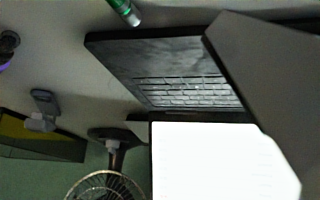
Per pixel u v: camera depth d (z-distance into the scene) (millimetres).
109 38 235
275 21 203
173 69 278
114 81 357
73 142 851
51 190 901
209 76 290
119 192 615
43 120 409
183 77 297
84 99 444
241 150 395
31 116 409
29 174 940
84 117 563
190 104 383
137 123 476
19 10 225
